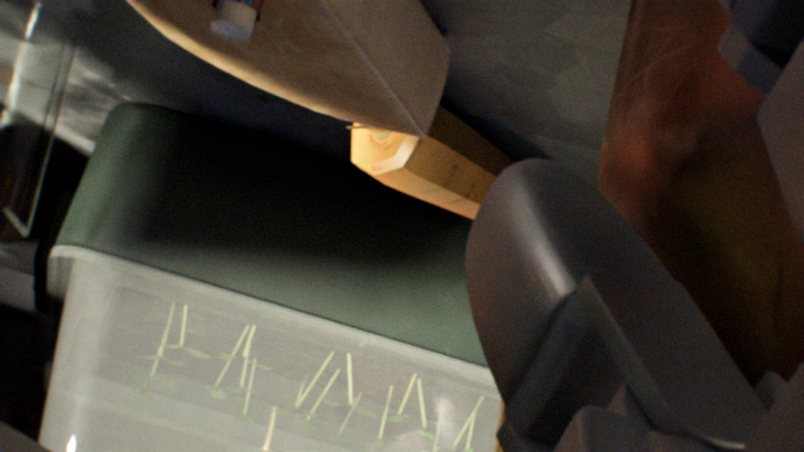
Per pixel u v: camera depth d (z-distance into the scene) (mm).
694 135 229
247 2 205
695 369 179
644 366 176
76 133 672
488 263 204
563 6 445
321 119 580
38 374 1373
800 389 106
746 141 221
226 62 467
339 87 459
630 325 181
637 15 259
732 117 223
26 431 1361
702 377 179
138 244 589
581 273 191
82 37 563
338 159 618
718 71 226
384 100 459
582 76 486
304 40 433
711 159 226
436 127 514
